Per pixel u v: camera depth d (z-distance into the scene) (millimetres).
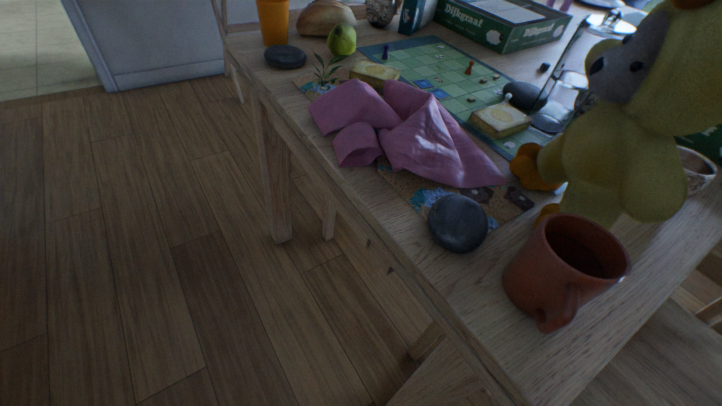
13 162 1437
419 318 1114
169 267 1160
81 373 914
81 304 1043
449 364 447
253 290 1129
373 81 648
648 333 663
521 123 572
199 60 2028
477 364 340
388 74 655
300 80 646
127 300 1066
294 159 1622
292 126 569
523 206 457
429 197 452
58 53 2131
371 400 933
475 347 333
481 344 323
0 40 2180
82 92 1852
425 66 744
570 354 322
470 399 958
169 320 1034
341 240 1309
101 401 874
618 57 306
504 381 312
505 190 476
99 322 1011
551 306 317
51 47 2178
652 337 658
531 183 471
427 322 1107
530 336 331
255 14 2024
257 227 1315
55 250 1164
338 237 1318
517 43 841
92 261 1148
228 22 1972
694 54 249
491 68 770
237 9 1951
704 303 1261
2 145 1503
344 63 722
